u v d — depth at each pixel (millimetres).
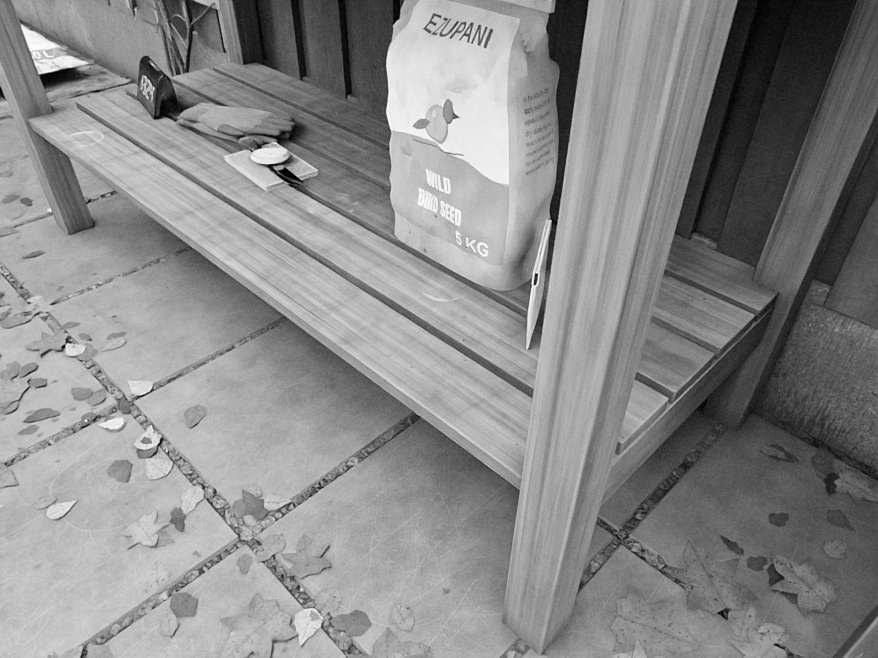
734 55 877
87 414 1060
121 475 968
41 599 821
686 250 974
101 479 964
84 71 2300
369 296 877
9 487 951
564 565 664
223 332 1225
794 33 818
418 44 800
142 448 1005
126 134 1276
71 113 1344
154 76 1305
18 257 1409
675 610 821
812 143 784
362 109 1382
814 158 790
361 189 1109
